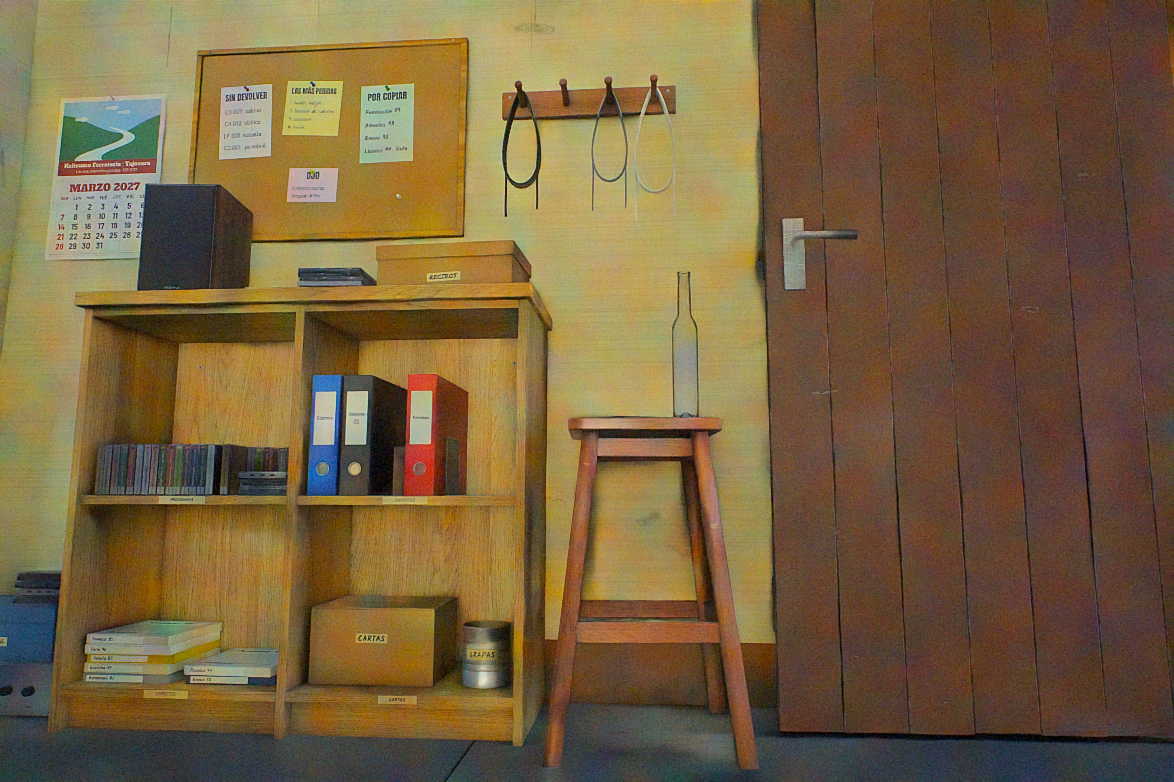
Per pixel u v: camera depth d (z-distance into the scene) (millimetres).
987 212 1646
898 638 1540
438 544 1866
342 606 1632
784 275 1647
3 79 2052
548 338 1919
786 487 1591
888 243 1648
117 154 2080
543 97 1987
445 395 1688
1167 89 1662
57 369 2019
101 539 1703
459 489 1803
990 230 1641
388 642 1601
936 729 1514
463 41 2025
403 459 1738
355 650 1604
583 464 1504
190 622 1786
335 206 1999
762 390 1858
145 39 2128
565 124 1991
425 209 1977
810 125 1692
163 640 1612
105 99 2107
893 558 1561
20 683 1675
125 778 1315
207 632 1739
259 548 1902
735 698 1396
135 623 1770
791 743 1507
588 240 1944
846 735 1558
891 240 1649
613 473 1861
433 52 2034
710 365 1876
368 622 1610
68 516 1625
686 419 1491
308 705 1561
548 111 1980
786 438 1604
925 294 1629
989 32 1704
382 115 2021
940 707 1519
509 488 1870
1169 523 1544
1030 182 1650
